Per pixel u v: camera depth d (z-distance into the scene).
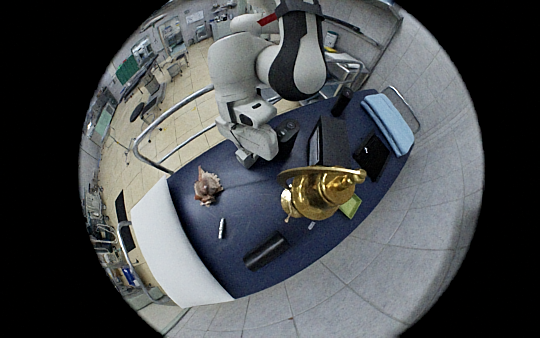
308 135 0.495
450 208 0.113
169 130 1.307
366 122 0.563
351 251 0.419
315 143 0.383
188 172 0.409
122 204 0.856
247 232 0.375
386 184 0.472
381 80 0.685
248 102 0.216
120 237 0.162
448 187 0.165
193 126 1.349
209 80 1.635
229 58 0.133
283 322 0.192
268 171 0.439
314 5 0.055
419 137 0.616
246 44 0.129
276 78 0.144
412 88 0.456
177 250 0.251
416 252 0.155
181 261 0.239
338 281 0.295
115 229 0.633
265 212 0.401
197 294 0.207
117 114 1.342
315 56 0.122
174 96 1.506
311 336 0.103
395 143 0.503
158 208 0.279
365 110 0.592
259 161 0.445
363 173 0.105
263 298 0.369
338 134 0.333
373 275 0.220
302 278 0.425
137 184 1.028
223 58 0.130
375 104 0.511
